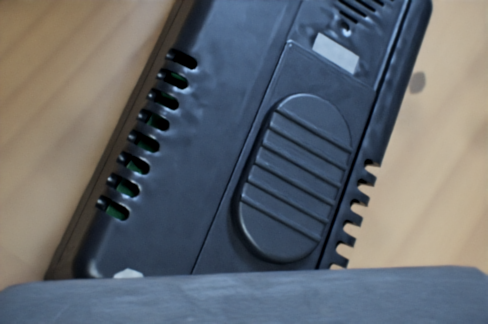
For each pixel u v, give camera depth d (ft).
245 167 0.735
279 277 0.185
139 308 0.173
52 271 0.728
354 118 0.796
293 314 0.167
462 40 1.012
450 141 0.970
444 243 0.933
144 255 0.685
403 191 0.929
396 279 0.181
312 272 0.188
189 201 0.711
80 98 0.815
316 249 0.748
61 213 0.781
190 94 0.735
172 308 0.172
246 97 0.755
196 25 0.756
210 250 0.710
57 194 0.784
